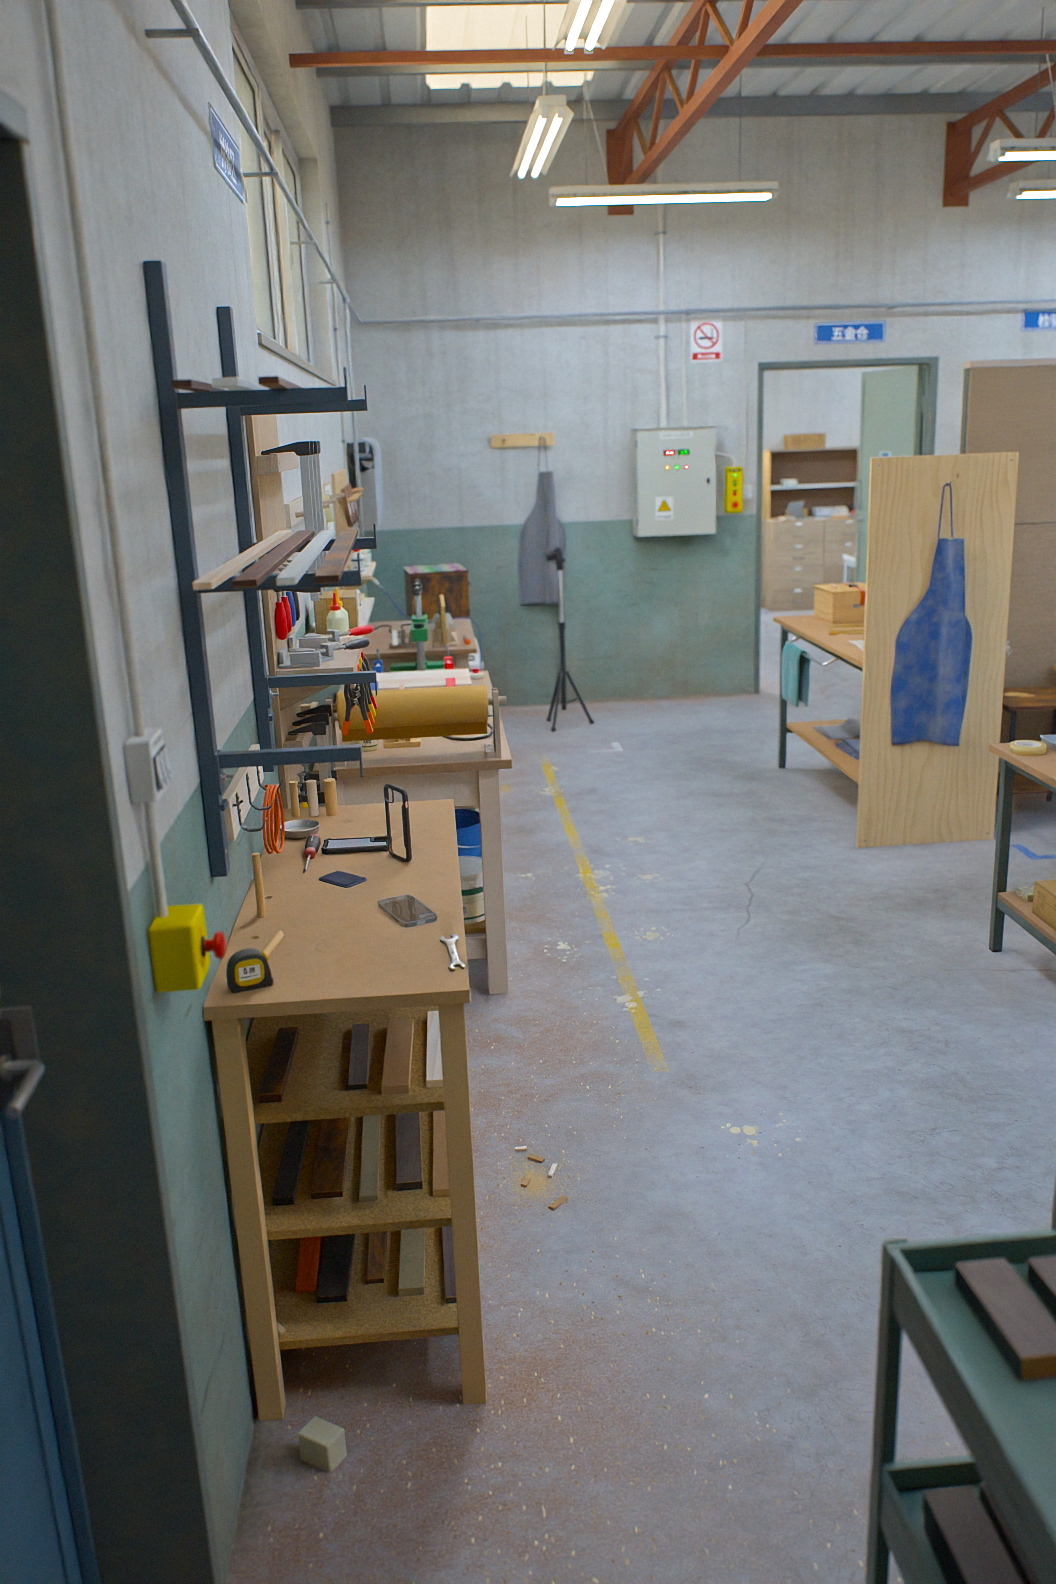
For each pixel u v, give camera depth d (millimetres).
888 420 8807
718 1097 3464
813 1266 2754
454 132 7524
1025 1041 3704
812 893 4934
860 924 4612
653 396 8025
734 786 6433
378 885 2673
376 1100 2284
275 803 2852
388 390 7893
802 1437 2289
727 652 8514
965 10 5913
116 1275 1788
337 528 5778
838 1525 2102
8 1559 1643
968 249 7928
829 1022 3871
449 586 7466
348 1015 2625
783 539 12159
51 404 1468
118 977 1667
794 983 4149
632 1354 2513
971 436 5671
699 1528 2107
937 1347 1339
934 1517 1474
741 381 8041
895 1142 3214
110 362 1751
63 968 1657
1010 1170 3074
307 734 3403
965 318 8041
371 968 2256
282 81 4664
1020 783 5747
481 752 4003
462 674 4998
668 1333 2568
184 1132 1940
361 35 5952
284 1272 2581
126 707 1733
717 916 4741
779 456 12397
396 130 7497
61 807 1599
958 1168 3092
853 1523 2104
